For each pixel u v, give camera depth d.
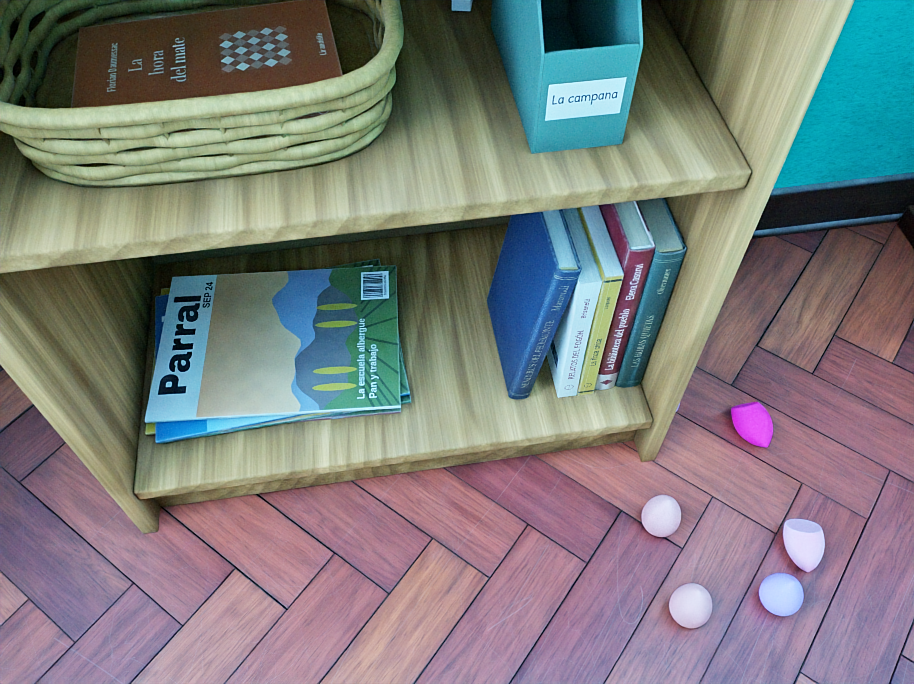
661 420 0.855
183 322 0.919
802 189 1.095
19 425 0.968
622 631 0.820
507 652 0.808
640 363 0.853
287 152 0.559
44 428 0.965
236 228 0.541
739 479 0.921
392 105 0.619
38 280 0.656
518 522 0.891
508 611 0.832
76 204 0.555
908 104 1.007
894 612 0.830
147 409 0.849
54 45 0.668
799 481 0.921
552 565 0.861
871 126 1.028
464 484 0.919
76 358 0.715
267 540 0.879
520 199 0.560
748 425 0.925
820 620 0.825
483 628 0.822
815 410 0.976
